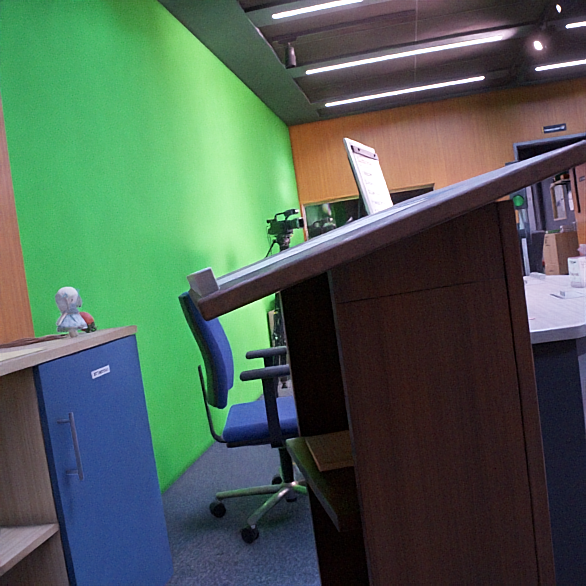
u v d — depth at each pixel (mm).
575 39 6312
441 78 7247
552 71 7556
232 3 4323
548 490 1782
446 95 8044
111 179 3131
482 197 599
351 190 8534
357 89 7266
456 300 687
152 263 3503
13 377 1567
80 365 1751
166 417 3413
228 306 564
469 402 691
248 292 566
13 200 2304
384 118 8396
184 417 3662
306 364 1032
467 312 689
